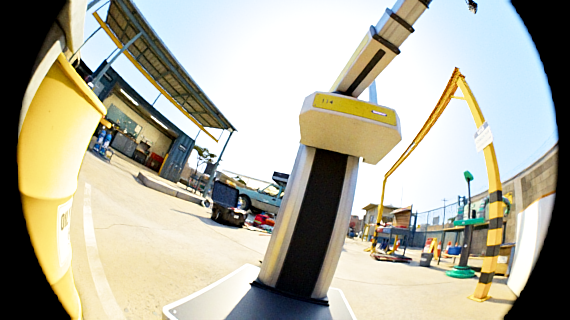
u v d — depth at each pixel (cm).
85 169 70.5
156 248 65.5
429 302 47.3
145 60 338.2
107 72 227.4
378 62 35.0
